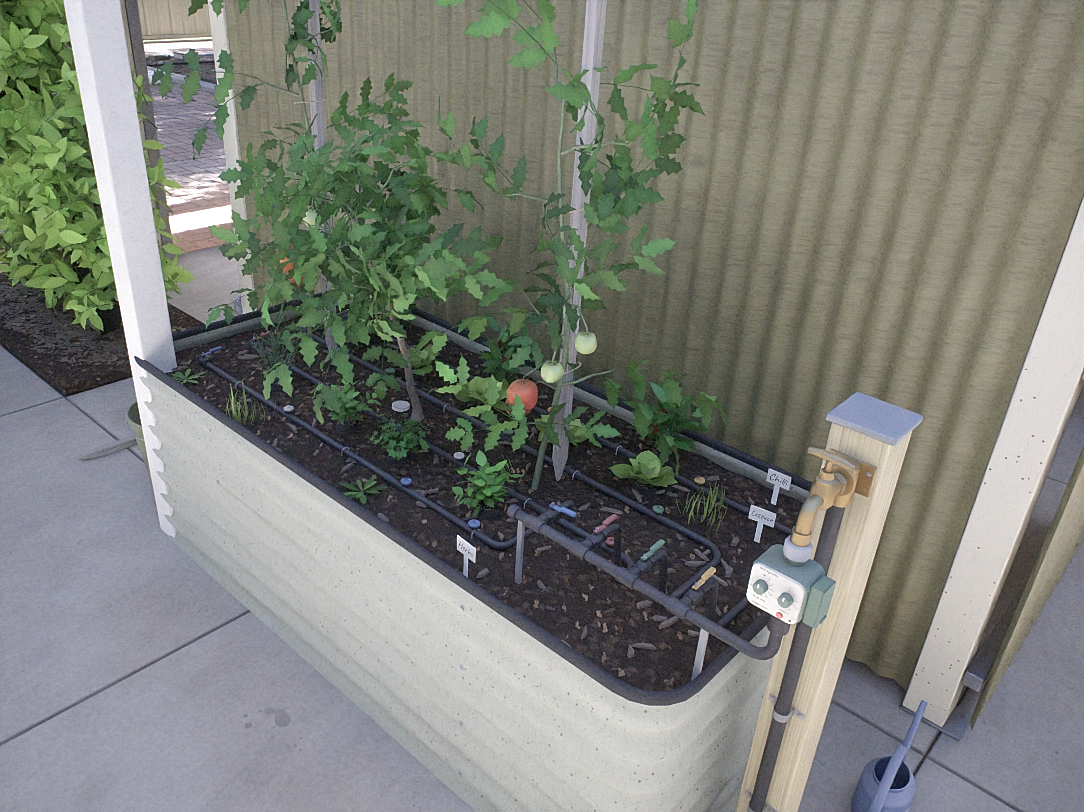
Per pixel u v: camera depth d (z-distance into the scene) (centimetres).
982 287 174.8
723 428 228.1
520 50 234.6
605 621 159.9
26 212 340.9
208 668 215.9
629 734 144.2
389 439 212.6
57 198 319.1
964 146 167.5
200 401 212.7
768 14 184.9
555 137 235.7
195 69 204.6
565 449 195.6
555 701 152.5
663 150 164.6
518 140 245.5
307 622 215.4
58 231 320.7
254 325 264.2
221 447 216.0
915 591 206.2
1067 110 154.5
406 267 174.1
